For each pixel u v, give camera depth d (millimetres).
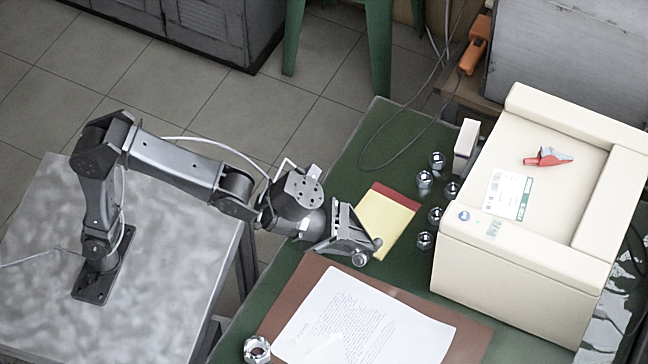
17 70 3317
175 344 1969
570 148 1927
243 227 2181
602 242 1762
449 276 1905
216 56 3236
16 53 3362
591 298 1744
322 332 1926
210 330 2481
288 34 3154
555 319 1844
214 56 3309
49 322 1993
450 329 1911
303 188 1717
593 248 1755
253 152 3114
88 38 3397
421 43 3375
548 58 2074
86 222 1901
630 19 1932
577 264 1737
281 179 1731
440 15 3318
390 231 2050
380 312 1949
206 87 3265
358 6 3469
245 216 1756
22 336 1974
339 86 3266
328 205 1810
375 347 1905
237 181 1744
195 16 3136
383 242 2035
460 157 2094
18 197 3017
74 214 2145
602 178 1842
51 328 1986
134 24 3318
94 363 1943
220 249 2096
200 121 3185
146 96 3245
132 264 2074
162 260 2080
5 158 3103
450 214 1797
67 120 3190
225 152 3114
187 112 3206
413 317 1944
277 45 3367
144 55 3348
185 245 2101
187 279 2054
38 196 2172
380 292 1975
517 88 1966
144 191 2180
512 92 1961
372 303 1961
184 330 1987
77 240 2107
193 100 3234
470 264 1843
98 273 2054
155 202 2163
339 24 3426
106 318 2001
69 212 2148
